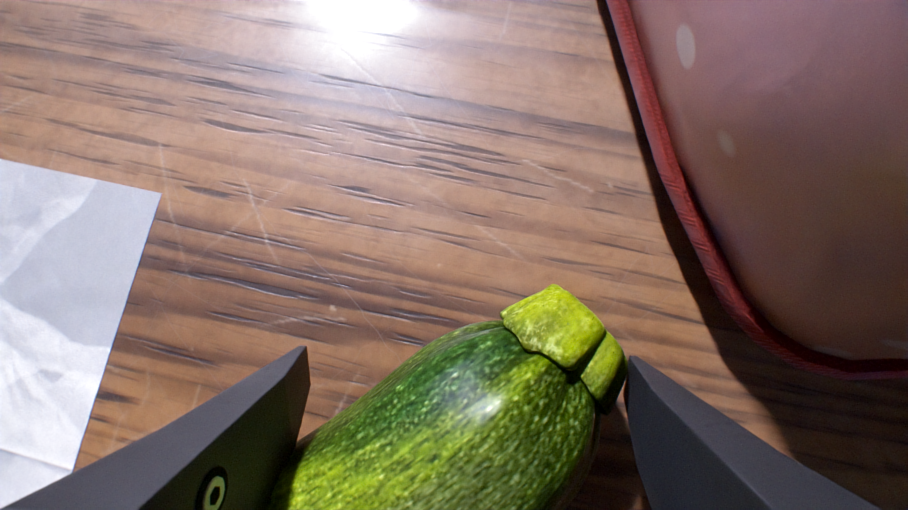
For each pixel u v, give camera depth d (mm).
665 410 101
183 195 161
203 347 151
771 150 96
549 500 103
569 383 111
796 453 137
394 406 109
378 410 110
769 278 115
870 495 133
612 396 117
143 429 148
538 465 102
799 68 84
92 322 155
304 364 122
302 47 167
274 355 150
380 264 153
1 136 169
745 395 140
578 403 108
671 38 118
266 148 162
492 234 152
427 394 107
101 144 166
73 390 151
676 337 144
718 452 85
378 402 112
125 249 158
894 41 68
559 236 151
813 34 79
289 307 152
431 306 150
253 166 161
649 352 144
